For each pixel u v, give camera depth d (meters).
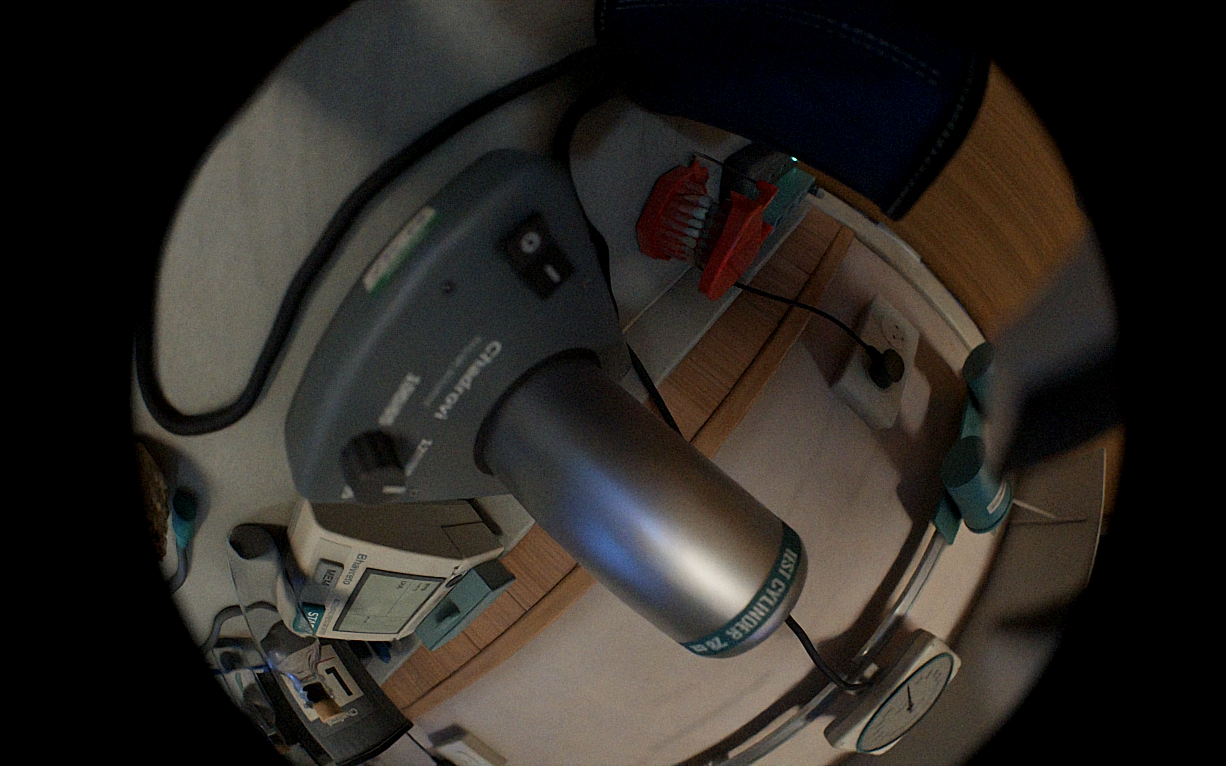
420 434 0.090
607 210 0.143
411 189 0.060
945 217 0.182
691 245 0.166
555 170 0.064
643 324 0.270
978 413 0.170
